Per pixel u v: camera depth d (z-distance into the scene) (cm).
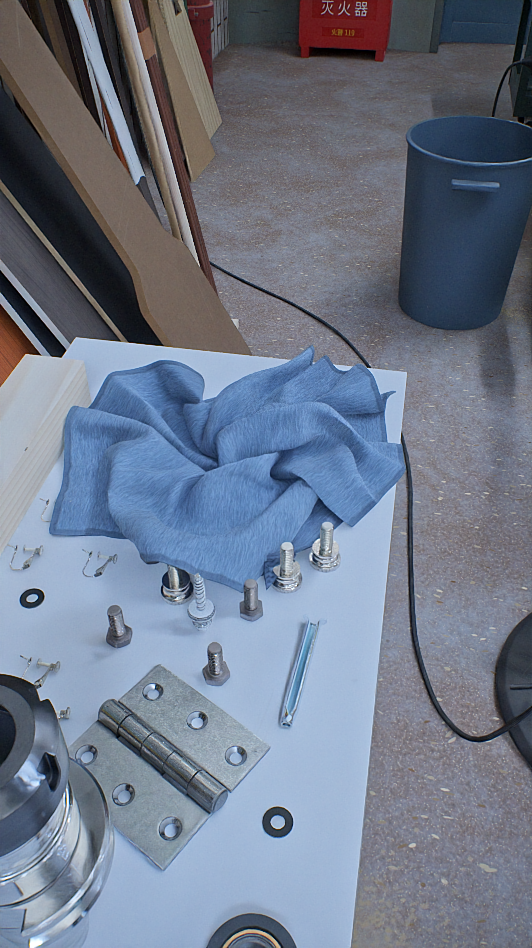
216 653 39.2
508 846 101.3
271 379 58.3
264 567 44.8
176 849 34.1
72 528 48.8
